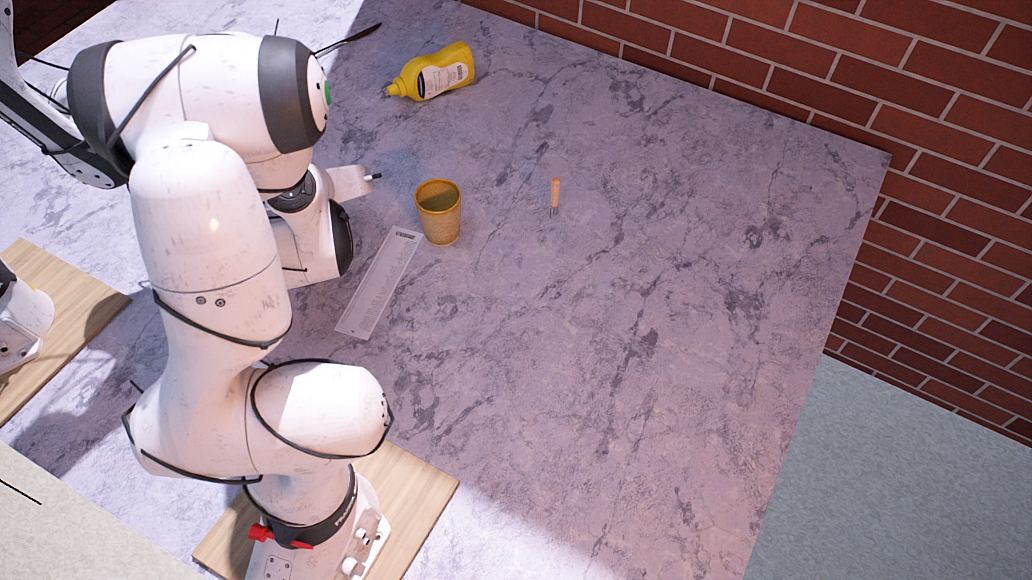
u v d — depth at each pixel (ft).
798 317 4.065
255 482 2.451
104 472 3.499
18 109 2.849
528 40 5.437
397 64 5.257
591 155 4.762
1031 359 5.604
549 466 3.549
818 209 4.524
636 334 3.986
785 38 4.708
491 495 3.463
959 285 5.440
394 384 3.790
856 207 4.538
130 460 3.535
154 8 5.593
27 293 3.809
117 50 1.997
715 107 5.045
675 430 3.667
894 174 5.031
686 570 3.280
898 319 6.013
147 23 5.486
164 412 2.237
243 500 3.400
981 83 4.283
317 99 2.086
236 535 3.308
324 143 4.789
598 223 4.433
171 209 1.862
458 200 4.045
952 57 4.260
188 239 1.897
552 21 5.587
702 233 4.400
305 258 3.221
